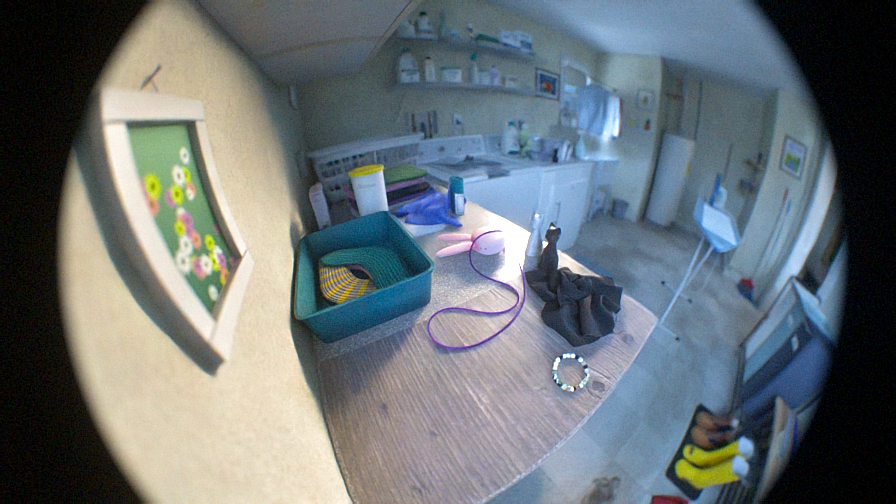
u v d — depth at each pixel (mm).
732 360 755
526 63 1743
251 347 160
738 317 1015
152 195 57
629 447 661
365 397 280
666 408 750
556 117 2290
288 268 379
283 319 273
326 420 243
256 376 146
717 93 1183
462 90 1637
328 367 318
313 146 1309
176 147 79
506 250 582
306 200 843
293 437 148
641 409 808
